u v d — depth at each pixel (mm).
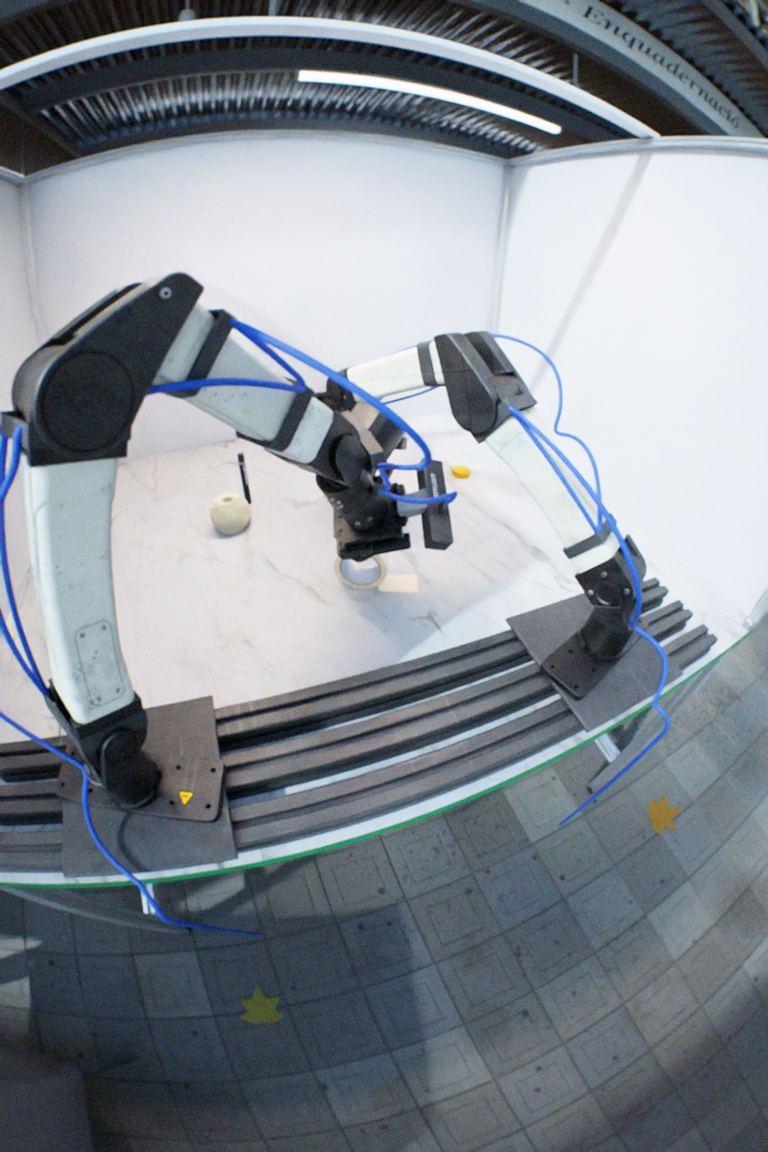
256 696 503
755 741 1164
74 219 597
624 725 1301
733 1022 390
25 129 658
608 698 453
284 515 829
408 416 1302
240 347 261
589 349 871
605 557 424
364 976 708
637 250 632
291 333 1015
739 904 702
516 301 1061
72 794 315
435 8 607
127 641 555
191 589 651
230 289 882
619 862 918
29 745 359
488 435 463
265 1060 487
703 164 390
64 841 280
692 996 517
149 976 616
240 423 298
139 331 178
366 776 389
